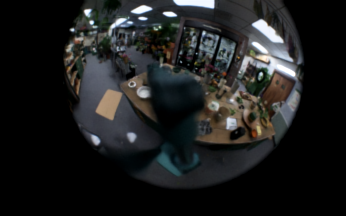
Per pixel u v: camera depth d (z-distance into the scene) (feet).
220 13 4.583
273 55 3.781
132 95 1.804
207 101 2.466
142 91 2.140
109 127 1.177
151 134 2.418
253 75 10.079
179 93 0.336
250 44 8.328
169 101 0.288
